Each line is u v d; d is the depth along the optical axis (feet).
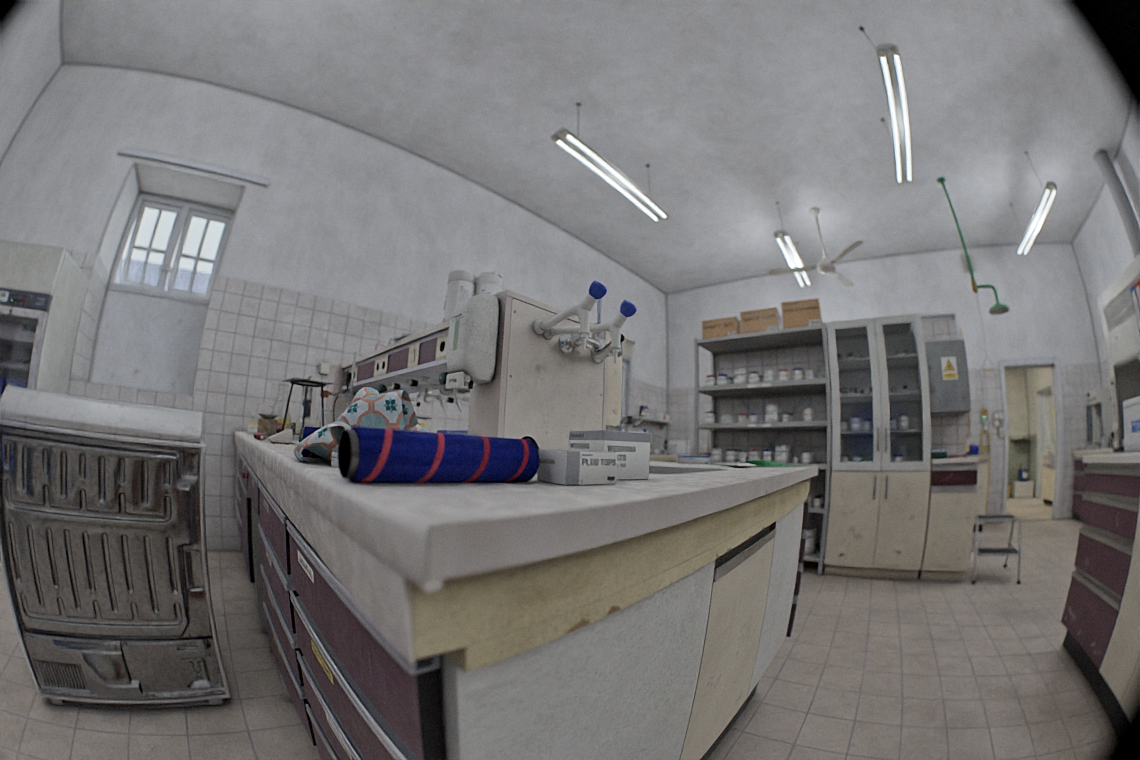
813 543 8.645
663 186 12.717
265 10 4.612
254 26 4.957
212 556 6.770
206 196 7.643
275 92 7.462
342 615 1.201
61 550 1.605
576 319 4.048
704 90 7.990
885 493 7.124
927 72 4.424
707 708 2.002
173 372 7.731
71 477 1.812
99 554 1.941
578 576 1.060
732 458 10.429
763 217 13.557
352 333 10.092
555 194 13.835
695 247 16.906
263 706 2.849
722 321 11.052
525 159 11.817
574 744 1.088
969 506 5.559
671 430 21.843
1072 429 6.518
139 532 2.320
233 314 7.765
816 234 13.853
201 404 7.208
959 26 2.470
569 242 16.747
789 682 3.874
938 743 1.686
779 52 6.045
